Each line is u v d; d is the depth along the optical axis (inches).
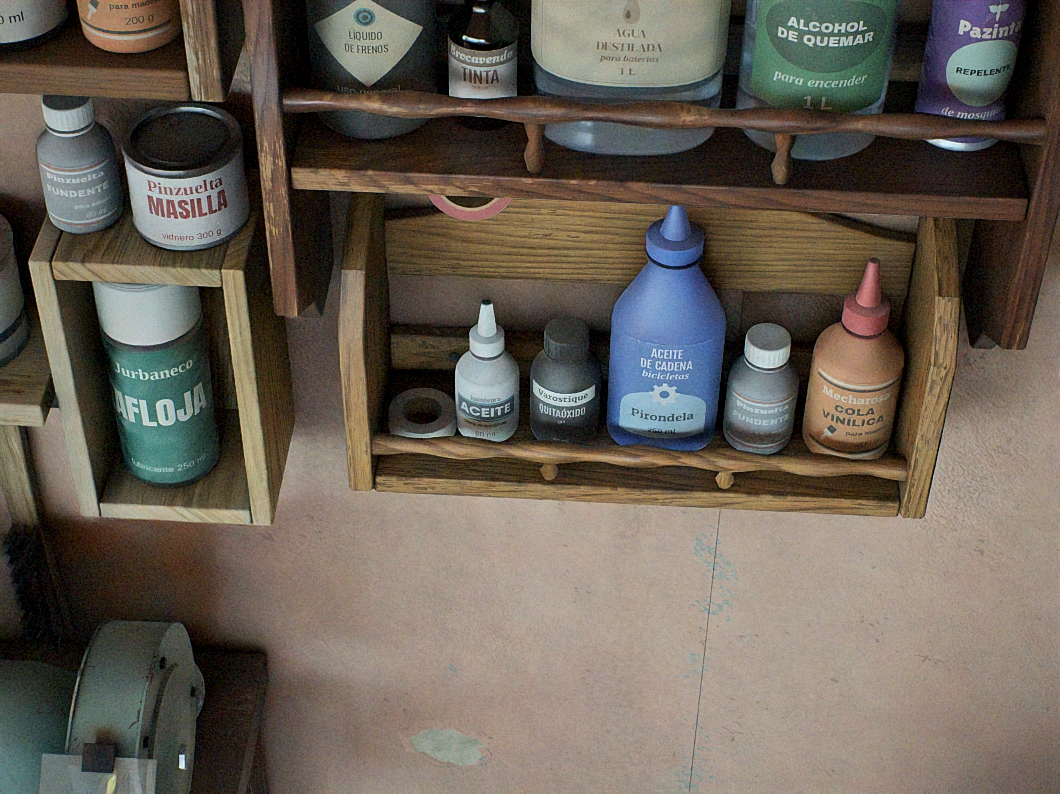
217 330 52.01
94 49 42.79
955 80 42.24
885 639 59.32
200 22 41.28
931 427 47.06
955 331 45.59
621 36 40.81
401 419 50.30
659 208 48.16
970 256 48.75
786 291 49.70
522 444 48.90
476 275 49.95
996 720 61.63
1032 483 54.49
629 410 49.30
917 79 45.20
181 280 45.89
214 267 45.69
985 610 58.17
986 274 46.59
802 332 51.26
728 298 50.63
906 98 44.85
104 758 47.55
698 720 62.52
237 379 47.94
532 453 48.81
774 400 48.85
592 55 41.22
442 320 51.72
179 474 51.26
